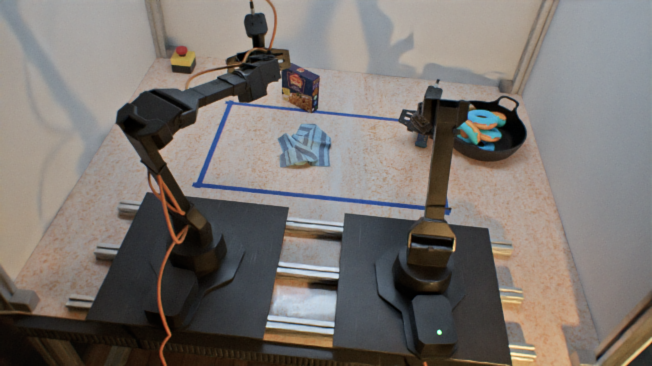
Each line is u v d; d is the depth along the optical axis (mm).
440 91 1478
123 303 1082
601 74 1251
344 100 1722
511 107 1759
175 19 1759
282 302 1151
